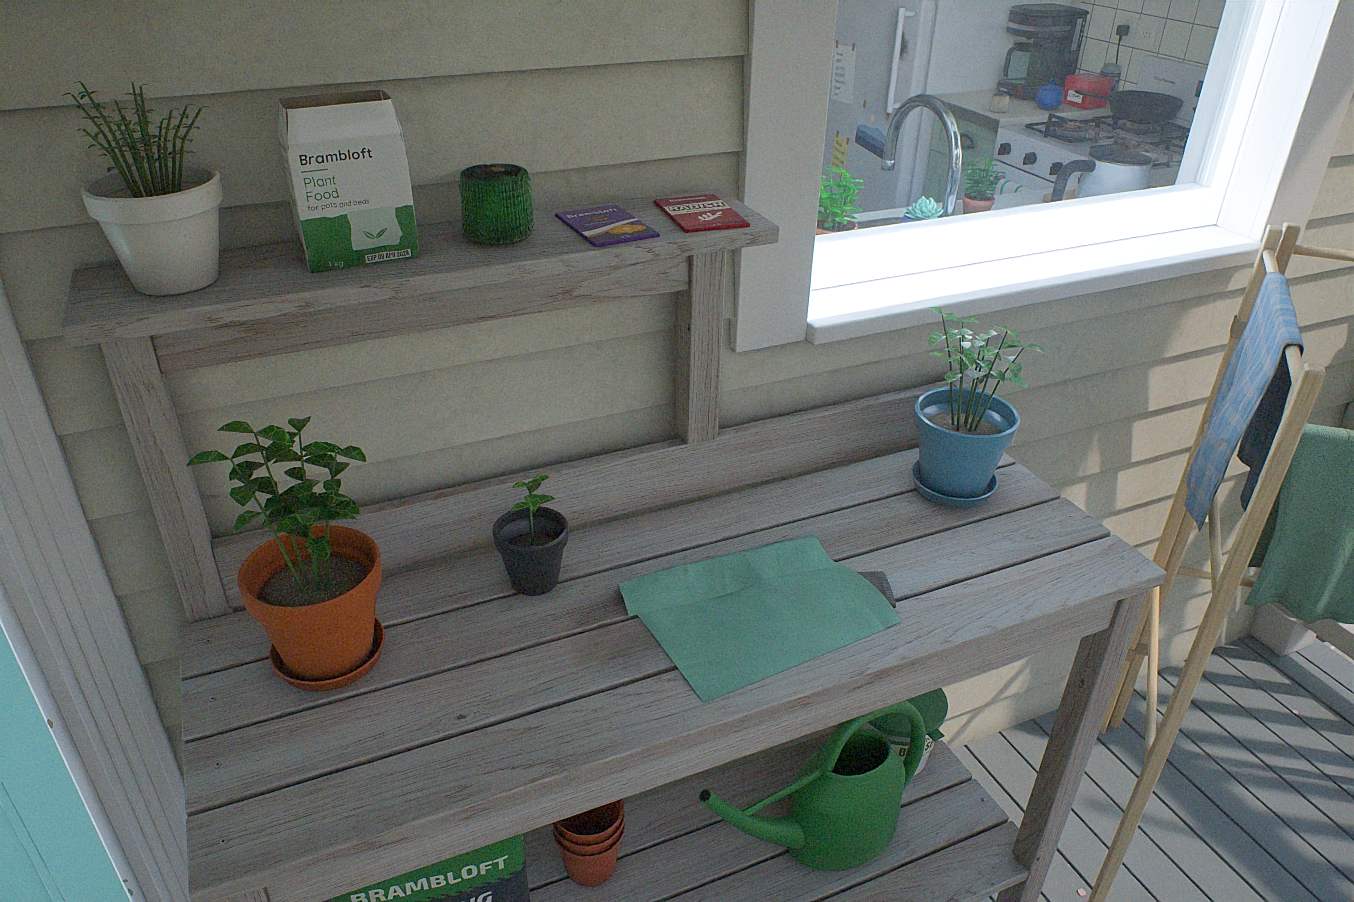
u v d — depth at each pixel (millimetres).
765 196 1229
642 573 1232
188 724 1011
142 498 1105
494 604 1178
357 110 894
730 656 1107
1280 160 1607
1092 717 1375
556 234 1047
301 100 915
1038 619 1177
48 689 1167
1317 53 1515
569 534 1299
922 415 1324
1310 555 1796
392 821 916
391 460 1223
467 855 1219
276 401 1125
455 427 1226
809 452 1424
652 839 1599
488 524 1256
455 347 1172
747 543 1288
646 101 1122
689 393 1278
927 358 1511
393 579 1215
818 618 1150
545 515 1207
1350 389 2053
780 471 1419
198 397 1075
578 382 1271
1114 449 1814
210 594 1138
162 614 1194
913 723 1546
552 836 1601
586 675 1081
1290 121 1577
